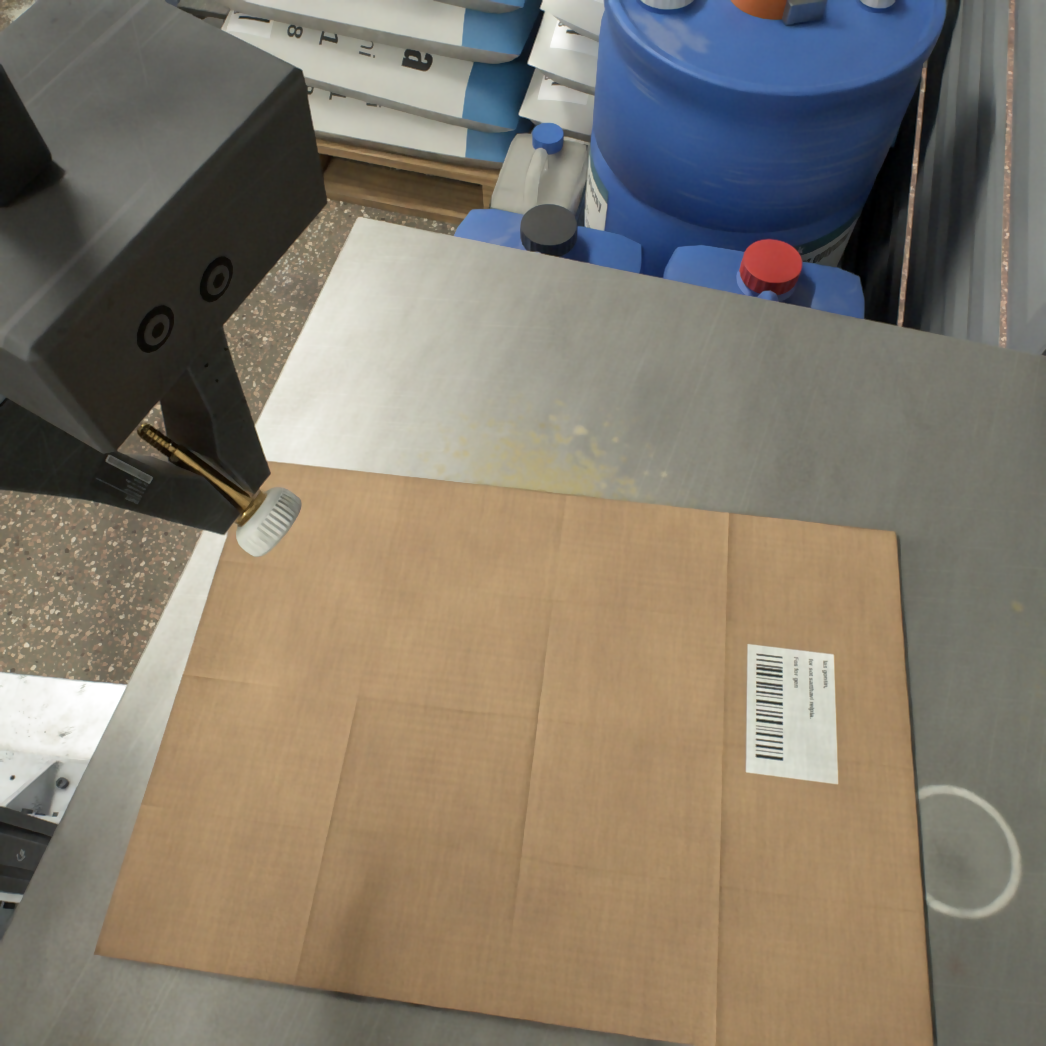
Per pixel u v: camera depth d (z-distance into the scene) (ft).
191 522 0.854
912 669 1.704
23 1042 1.421
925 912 1.506
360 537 1.822
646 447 1.939
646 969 1.454
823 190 3.536
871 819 1.562
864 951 1.465
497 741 1.627
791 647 1.710
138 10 0.477
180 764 1.610
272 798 1.581
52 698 3.043
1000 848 1.553
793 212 3.597
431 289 2.150
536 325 2.097
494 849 1.541
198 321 0.497
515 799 1.579
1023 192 3.174
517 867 1.527
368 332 2.089
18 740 2.977
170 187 0.435
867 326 2.093
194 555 1.821
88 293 0.411
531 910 1.495
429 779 1.596
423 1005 1.443
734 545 1.812
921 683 1.691
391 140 5.683
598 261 3.542
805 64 3.273
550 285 2.155
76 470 0.741
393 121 5.604
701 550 1.807
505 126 5.379
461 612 1.745
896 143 5.470
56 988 1.456
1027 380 2.019
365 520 1.841
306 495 1.869
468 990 1.440
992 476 1.902
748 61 3.282
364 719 1.647
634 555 1.802
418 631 1.727
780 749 1.619
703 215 3.645
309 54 5.325
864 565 1.790
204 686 1.677
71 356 0.417
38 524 5.099
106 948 1.470
